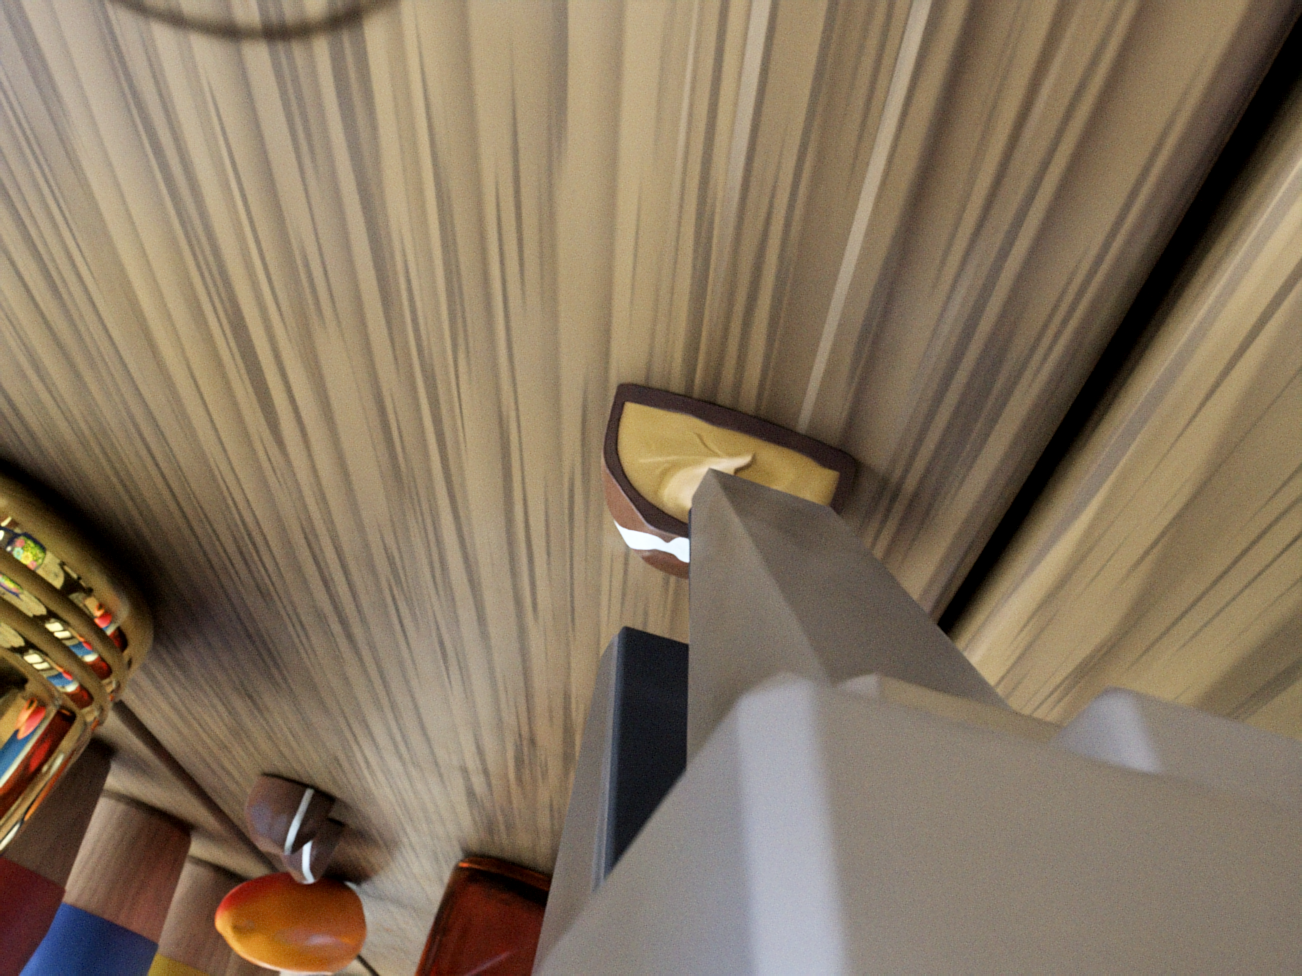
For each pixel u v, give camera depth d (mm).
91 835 424
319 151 113
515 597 187
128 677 236
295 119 110
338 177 116
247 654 249
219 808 421
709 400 131
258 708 282
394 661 227
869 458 132
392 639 218
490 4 93
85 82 113
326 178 116
